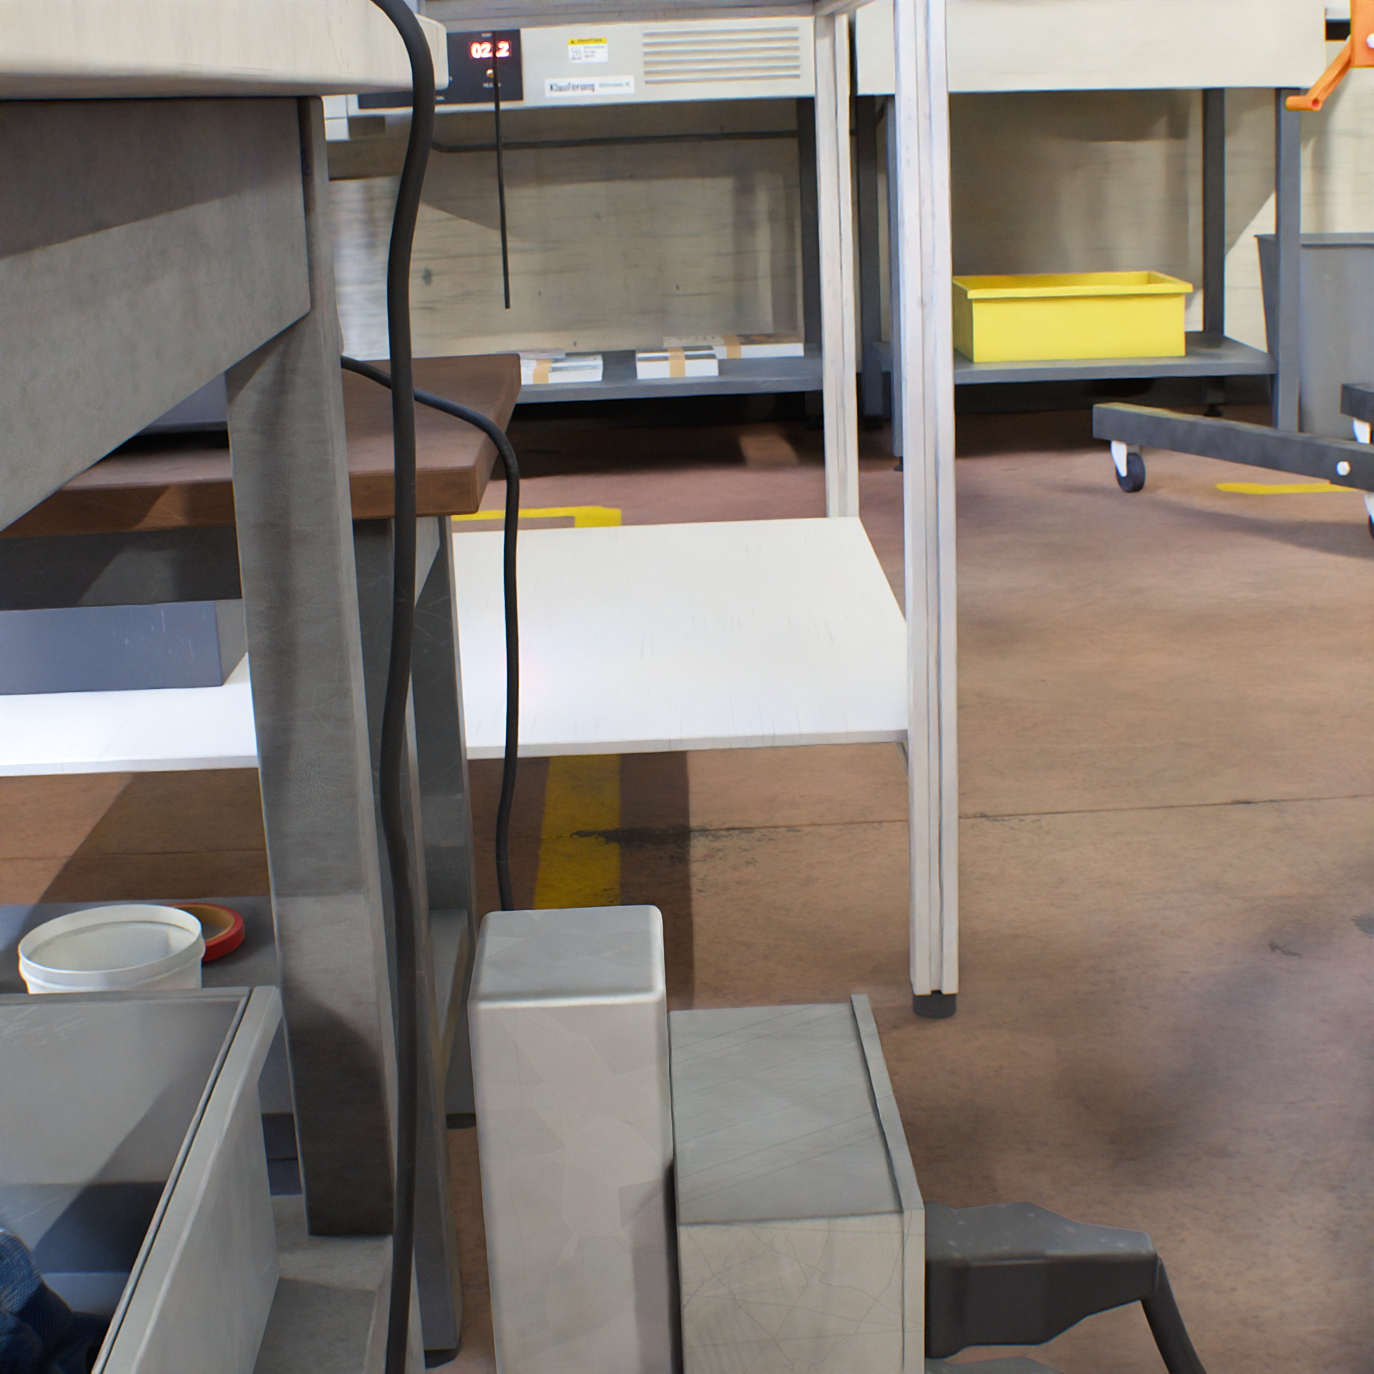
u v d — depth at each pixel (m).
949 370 1.595
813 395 4.655
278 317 0.827
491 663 1.942
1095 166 4.681
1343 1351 1.231
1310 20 3.910
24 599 1.141
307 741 0.962
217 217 0.708
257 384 0.922
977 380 4.113
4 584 1.139
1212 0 3.898
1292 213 4.025
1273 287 4.320
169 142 0.635
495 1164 0.446
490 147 4.605
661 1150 0.446
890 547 3.471
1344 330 4.239
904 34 1.533
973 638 2.889
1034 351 4.213
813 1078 0.481
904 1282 0.424
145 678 1.899
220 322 0.708
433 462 1.081
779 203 4.687
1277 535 3.453
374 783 1.172
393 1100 1.028
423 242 4.690
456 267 4.705
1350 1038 1.645
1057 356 4.217
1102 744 2.410
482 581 2.271
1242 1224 1.383
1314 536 3.436
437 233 4.686
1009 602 3.078
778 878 2.047
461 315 4.732
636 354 4.351
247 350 0.757
